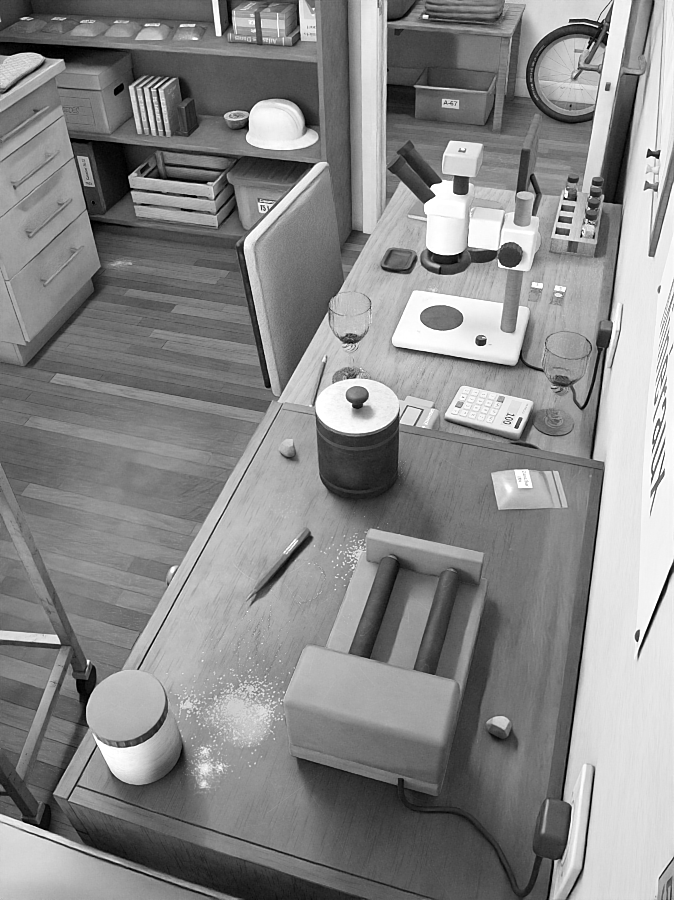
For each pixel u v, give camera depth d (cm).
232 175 326.8
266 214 188.4
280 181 322.7
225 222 348.0
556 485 113.6
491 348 167.3
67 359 295.7
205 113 338.9
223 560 106.0
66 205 282.4
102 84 314.7
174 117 323.4
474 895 76.3
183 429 267.2
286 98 324.2
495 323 173.4
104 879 83.7
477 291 187.9
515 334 170.5
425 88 427.5
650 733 45.7
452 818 81.6
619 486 91.1
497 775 84.7
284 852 79.7
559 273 192.6
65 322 312.5
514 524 109.1
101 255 347.2
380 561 98.5
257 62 317.6
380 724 76.4
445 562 97.1
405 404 152.8
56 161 278.1
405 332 171.9
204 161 351.8
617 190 300.1
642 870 40.2
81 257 303.9
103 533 236.3
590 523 108.8
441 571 98.4
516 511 110.7
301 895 81.3
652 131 151.7
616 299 170.8
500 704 90.5
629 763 50.2
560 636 96.5
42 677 202.8
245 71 321.5
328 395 109.8
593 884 53.6
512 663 94.1
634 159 206.1
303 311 203.3
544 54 413.4
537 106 431.3
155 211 346.0
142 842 85.4
